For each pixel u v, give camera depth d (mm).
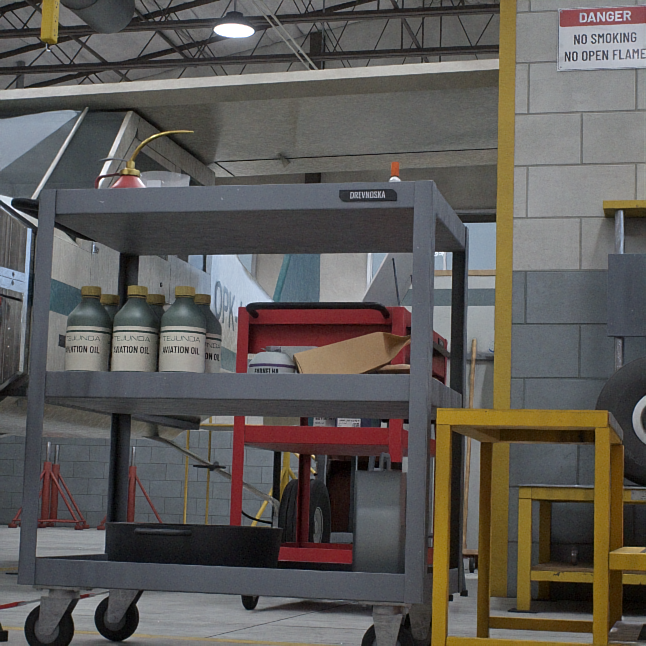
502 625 3059
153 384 2776
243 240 3081
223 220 2875
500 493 5433
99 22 12100
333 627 3729
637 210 5329
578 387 5419
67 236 5679
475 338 8337
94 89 6228
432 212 2688
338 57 14922
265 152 6973
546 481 5402
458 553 3055
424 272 2676
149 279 6423
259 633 3474
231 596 4909
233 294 7912
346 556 4215
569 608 4840
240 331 4378
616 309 5239
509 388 5476
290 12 17399
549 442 3048
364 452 4776
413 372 2657
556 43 5609
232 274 7870
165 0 16392
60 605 2799
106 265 5944
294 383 2710
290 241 3075
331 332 4349
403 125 6451
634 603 5250
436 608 2524
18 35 14546
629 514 5315
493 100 6057
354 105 6159
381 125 6456
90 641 3122
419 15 13583
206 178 7186
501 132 5612
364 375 2681
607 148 5509
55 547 9649
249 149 6913
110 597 3145
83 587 2760
